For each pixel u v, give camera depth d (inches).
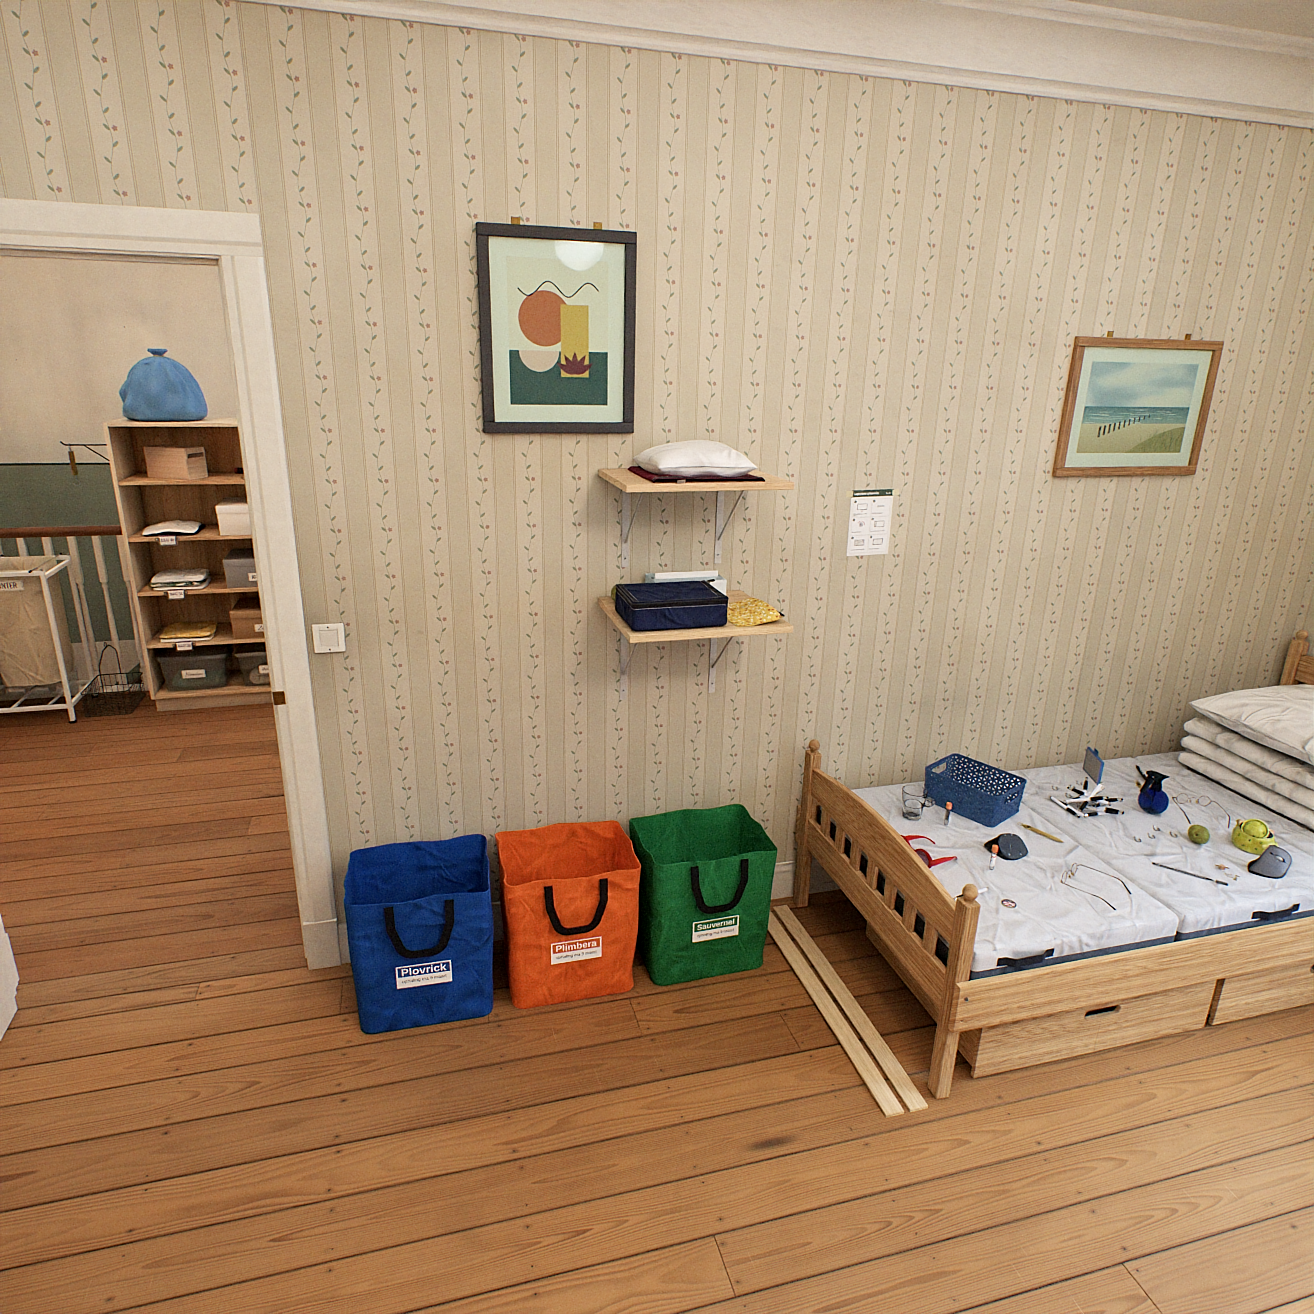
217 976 105.41
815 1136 85.43
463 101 83.15
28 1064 91.86
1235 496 123.21
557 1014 100.55
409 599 96.69
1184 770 125.68
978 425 108.78
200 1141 83.38
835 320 99.65
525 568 99.09
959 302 102.98
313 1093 89.07
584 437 96.22
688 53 86.61
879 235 97.92
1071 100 98.90
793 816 120.17
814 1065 94.08
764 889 105.04
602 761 109.53
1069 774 123.63
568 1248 74.14
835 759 119.03
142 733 171.53
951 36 91.09
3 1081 89.66
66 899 119.44
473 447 93.40
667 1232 75.69
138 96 76.50
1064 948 88.62
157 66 76.20
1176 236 107.87
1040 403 110.15
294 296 84.50
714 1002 103.00
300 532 91.44
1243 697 118.55
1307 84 103.66
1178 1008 97.51
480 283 87.71
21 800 145.19
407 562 95.36
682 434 99.06
